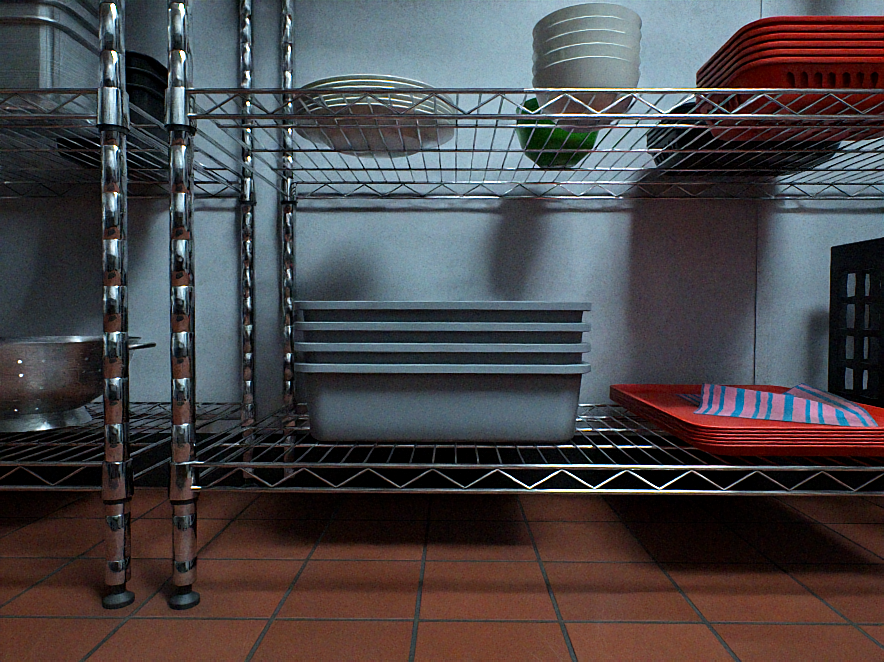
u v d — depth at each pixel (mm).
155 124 749
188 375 648
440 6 1082
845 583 717
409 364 732
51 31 702
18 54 698
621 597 679
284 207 1063
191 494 649
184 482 645
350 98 747
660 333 1095
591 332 1096
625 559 785
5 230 1101
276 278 1099
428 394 744
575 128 771
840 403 873
